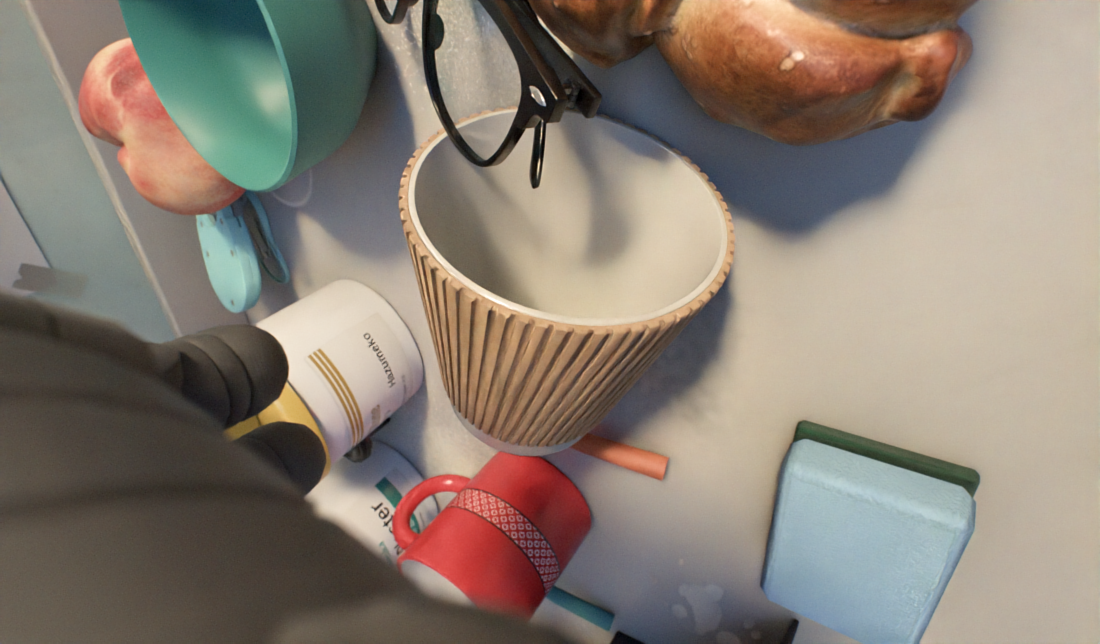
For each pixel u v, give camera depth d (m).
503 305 0.142
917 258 0.172
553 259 0.248
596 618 0.392
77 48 0.332
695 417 0.259
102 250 0.402
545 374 0.165
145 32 0.244
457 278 0.146
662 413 0.270
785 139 0.136
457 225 0.212
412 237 0.153
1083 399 0.166
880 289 0.183
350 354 0.329
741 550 0.287
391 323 0.353
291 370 0.307
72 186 0.372
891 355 0.192
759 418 0.238
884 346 0.192
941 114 0.151
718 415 0.250
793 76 0.118
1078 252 0.149
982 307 0.169
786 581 0.236
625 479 0.313
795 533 0.219
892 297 0.182
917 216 0.166
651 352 0.164
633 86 0.196
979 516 0.203
